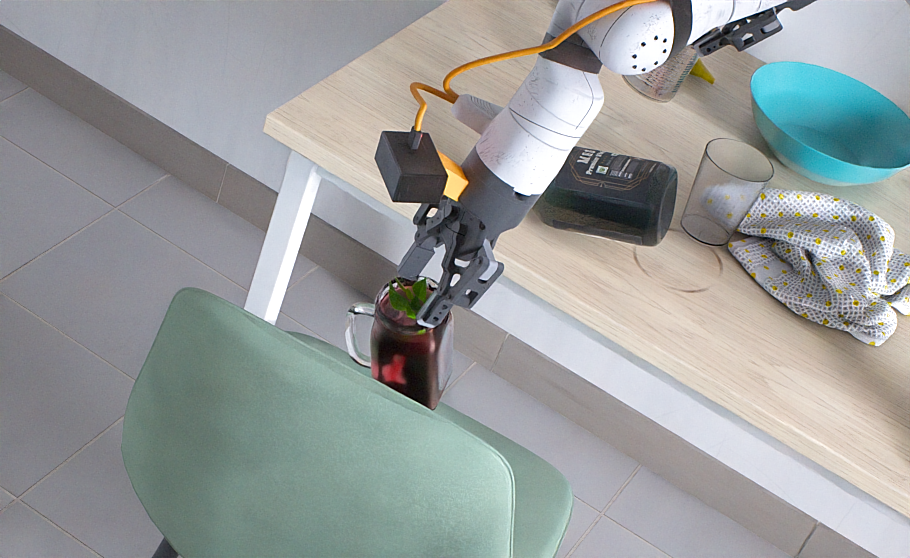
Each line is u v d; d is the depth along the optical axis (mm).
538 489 2127
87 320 2870
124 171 3200
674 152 2256
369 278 3096
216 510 1765
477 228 1607
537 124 1543
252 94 3059
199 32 3058
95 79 3233
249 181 3139
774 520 2883
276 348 1577
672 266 2058
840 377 1982
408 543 1665
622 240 1997
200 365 1650
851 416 1932
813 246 2092
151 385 1755
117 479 2623
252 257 3112
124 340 2858
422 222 1695
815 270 2094
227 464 1707
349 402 1564
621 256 2045
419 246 1690
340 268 3120
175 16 3070
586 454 2955
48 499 2556
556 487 2142
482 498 1601
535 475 2147
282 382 1585
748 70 2482
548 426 2983
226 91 3086
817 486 2823
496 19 2395
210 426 1690
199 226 3138
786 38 2512
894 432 1931
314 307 3054
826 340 2029
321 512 1677
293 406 1596
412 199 1560
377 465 1596
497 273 1597
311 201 2164
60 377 2753
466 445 1553
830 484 2809
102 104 3238
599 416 2972
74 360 2791
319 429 1598
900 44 2431
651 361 1944
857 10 2440
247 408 1635
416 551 1672
